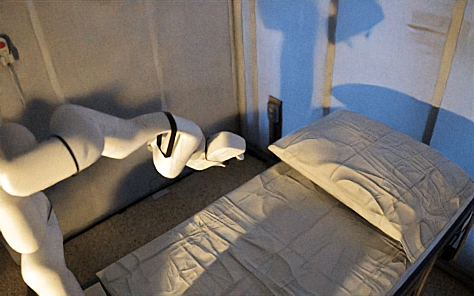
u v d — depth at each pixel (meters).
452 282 1.811
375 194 1.167
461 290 1.769
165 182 2.573
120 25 1.881
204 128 2.603
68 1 1.654
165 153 0.857
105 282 1.089
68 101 1.872
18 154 0.583
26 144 0.620
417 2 1.419
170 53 2.158
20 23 1.557
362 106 1.874
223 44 2.387
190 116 2.472
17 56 1.610
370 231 1.191
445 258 1.339
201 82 2.409
